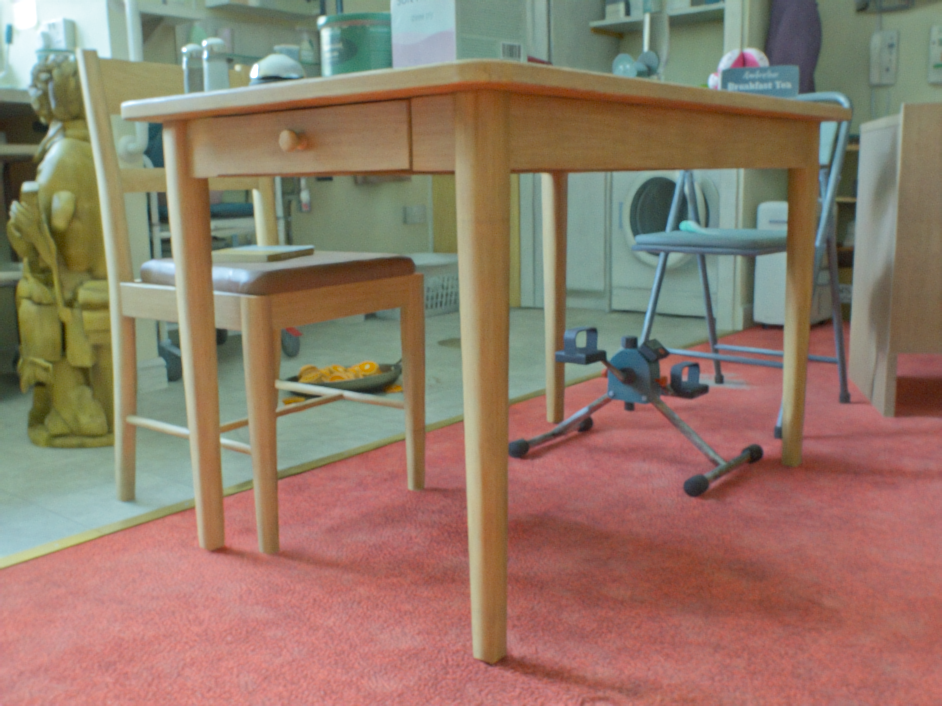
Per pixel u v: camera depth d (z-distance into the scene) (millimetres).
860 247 2688
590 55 4472
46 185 2176
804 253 1883
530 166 1151
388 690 1139
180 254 1495
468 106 1076
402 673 1177
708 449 1926
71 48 2758
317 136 1253
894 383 2344
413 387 1830
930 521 1653
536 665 1190
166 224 2971
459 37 1047
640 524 1666
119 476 1826
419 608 1356
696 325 3858
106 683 1167
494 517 1158
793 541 1575
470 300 1118
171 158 1472
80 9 2712
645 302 4183
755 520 1674
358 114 1198
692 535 1610
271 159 1321
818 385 2730
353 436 2275
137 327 2792
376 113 1177
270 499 1553
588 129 1242
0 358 3129
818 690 1120
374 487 1897
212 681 1167
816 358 2510
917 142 2226
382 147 1179
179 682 1166
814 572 1451
